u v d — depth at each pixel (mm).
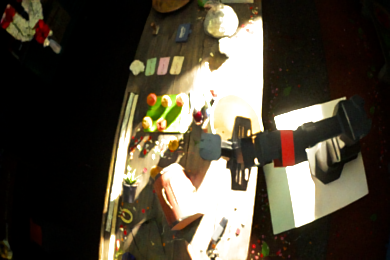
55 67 2485
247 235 797
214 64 1042
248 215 818
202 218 863
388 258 914
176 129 996
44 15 2020
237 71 999
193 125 983
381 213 1141
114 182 982
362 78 1475
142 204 947
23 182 2087
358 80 1485
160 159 982
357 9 1655
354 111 442
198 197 891
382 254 1032
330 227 1283
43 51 2178
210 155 450
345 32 1633
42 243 1362
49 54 2312
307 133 400
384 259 1008
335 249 1221
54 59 2435
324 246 1256
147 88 1113
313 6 1803
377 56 1464
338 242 1228
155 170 912
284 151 389
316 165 832
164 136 1008
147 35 1234
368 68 1474
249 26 1054
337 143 665
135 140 1044
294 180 853
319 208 788
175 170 808
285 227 1378
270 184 1491
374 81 1427
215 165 909
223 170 894
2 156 1593
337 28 1669
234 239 806
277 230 1388
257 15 1063
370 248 1102
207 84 1022
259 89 946
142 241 899
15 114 3094
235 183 490
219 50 1058
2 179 1576
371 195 1220
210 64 1048
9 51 1519
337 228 1261
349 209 1265
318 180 820
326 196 791
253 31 1034
